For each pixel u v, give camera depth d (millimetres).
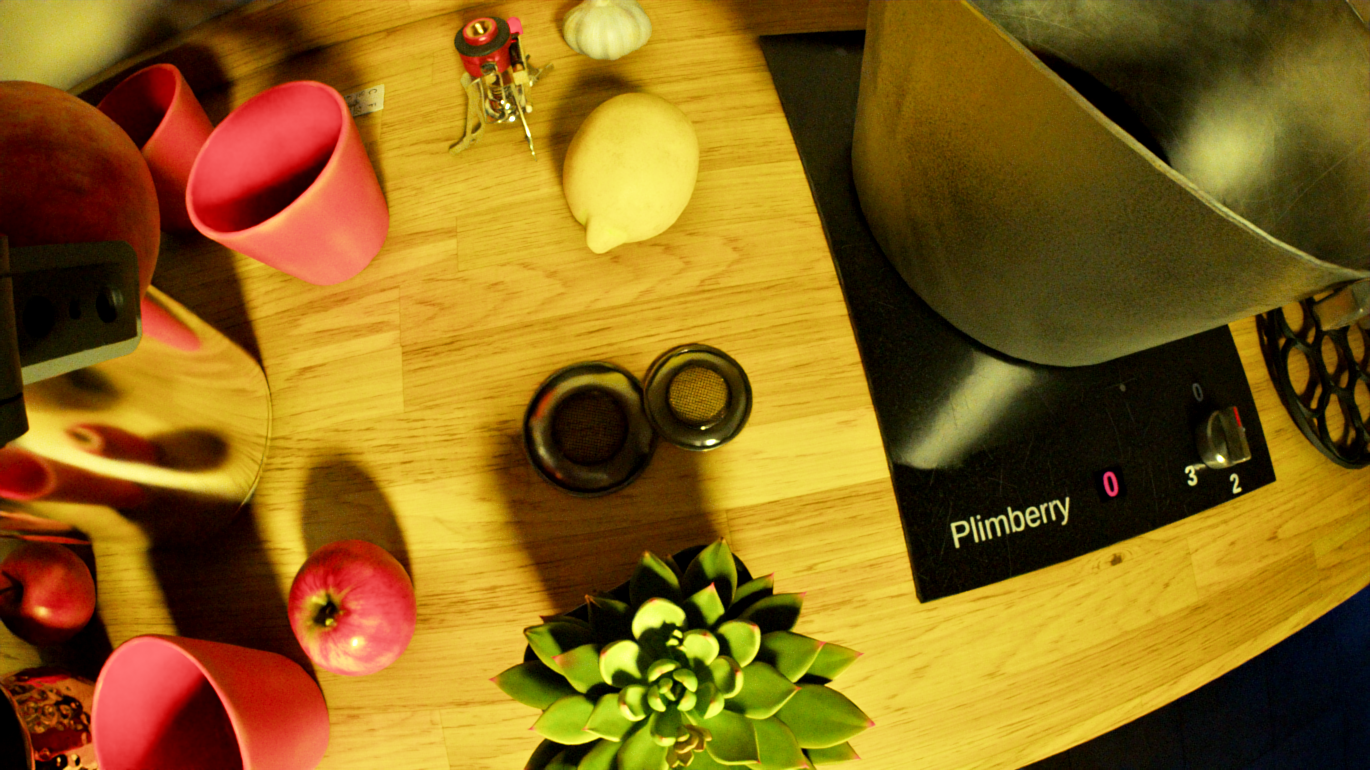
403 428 335
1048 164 184
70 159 77
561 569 314
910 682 294
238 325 356
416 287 360
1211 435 307
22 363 61
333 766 282
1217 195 310
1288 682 1052
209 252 373
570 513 322
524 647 303
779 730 199
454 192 378
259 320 356
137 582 308
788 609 222
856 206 366
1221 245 156
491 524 320
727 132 387
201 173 284
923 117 230
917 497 317
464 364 345
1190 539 309
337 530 319
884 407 331
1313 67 220
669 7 423
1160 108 338
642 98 316
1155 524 309
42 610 253
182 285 366
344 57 420
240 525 320
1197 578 302
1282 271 151
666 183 312
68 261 74
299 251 302
